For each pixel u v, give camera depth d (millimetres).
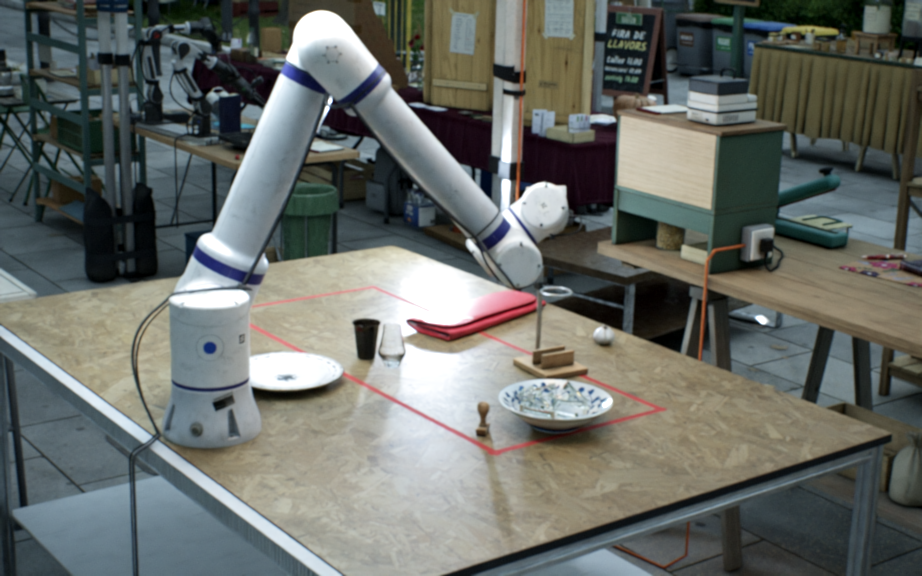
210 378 2836
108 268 6959
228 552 3703
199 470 2751
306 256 6062
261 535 2511
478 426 2962
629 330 5718
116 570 3590
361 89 2816
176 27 6784
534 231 3098
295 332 3601
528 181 7053
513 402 3052
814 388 4660
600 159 6850
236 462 2785
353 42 2812
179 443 2861
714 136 3964
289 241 6100
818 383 4662
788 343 6342
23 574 4049
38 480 4682
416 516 2569
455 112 7648
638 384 3292
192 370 2834
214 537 3785
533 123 7060
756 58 10856
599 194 6889
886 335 3549
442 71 7800
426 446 2892
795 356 6165
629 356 3489
